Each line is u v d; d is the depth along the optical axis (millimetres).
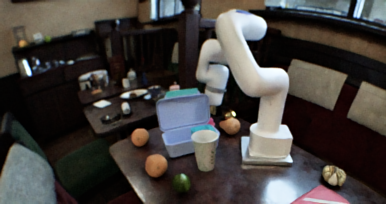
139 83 1286
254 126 670
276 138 632
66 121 1609
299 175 663
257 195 560
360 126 958
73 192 734
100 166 858
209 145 530
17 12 670
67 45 1313
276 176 637
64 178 754
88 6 1223
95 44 1545
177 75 1673
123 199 740
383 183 1000
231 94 1387
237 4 1066
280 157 685
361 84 879
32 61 1067
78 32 1279
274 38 1069
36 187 300
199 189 538
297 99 1109
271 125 618
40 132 1373
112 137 1491
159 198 488
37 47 1031
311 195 546
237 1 1051
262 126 624
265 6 978
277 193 581
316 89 1006
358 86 893
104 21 1486
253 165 659
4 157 758
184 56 702
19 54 905
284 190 595
